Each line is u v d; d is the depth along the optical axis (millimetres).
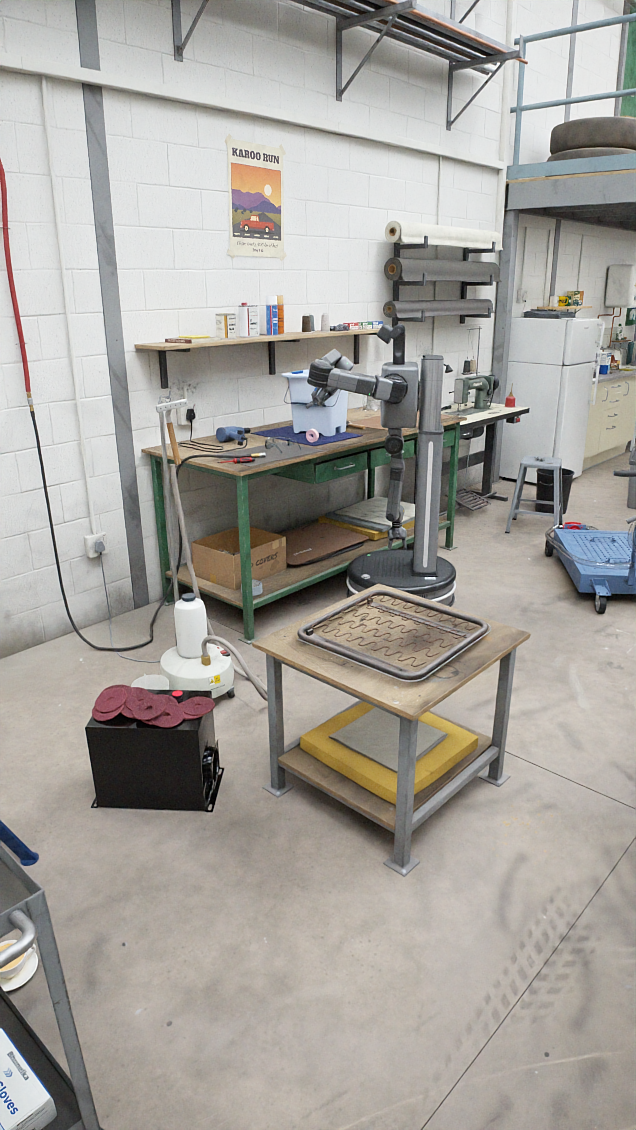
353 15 3994
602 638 3699
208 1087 1609
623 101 6874
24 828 2418
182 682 3039
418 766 2408
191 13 3410
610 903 2098
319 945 1980
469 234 5250
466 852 2308
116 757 2432
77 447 3569
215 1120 1540
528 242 6239
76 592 3771
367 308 4902
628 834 2367
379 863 2268
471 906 2101
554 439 6227
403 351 3509
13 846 2252
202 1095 1592
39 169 3087
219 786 2625
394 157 4726
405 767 2105
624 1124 1513
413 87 4691
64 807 2519
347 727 2609
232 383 4197
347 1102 1576
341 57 4163
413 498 5881
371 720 2648
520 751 2810
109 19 3129
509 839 2359
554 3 5656
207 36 3505
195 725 2398
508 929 2021
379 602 2689
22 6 2851
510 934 2004
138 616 3992
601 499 6087
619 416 7240
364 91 4379
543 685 3272
